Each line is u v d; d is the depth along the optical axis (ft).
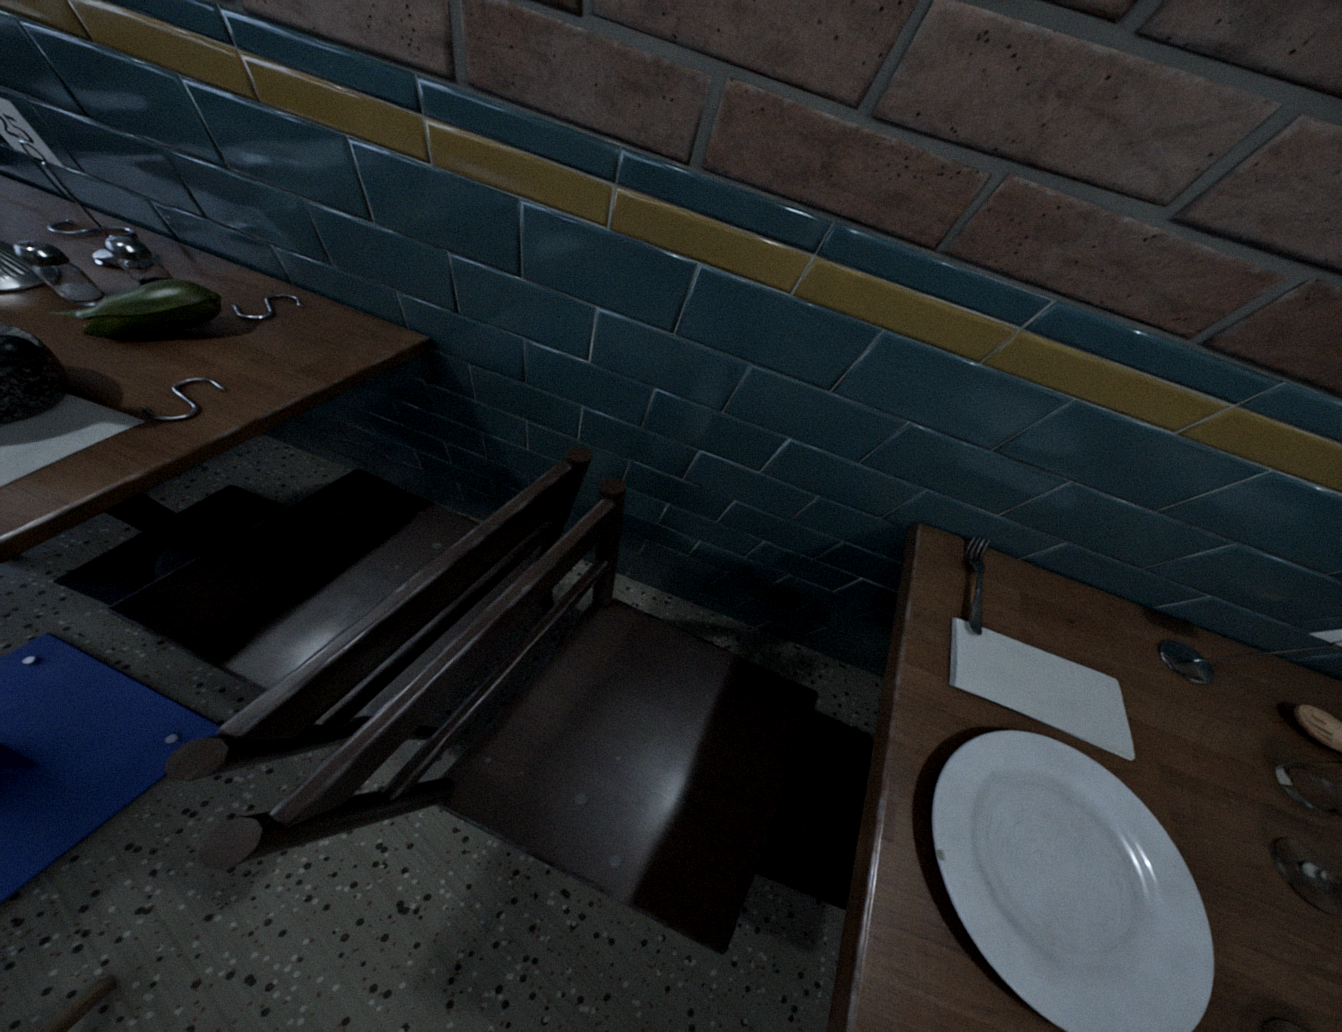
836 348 1.575
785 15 0.977
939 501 2.020
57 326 1.786
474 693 1.466
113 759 2.655
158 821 2.561
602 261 1.603
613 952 2.618
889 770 1.383
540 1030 2.375
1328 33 0.780
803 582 3.098
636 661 2.319
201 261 2.236
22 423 1.495
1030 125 0.987
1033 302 1.261
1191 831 1.465
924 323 1.405
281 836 0.813
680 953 2.675
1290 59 0.813
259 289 2.195
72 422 1.536
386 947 2.444
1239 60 0.833
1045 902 1.218
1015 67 0.926
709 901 1.775
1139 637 1.972
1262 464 1.417
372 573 2.317
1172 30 0.828
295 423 3.831
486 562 1.405
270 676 1.938
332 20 1.270
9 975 2.136
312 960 2.360
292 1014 2.238
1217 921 1.310
